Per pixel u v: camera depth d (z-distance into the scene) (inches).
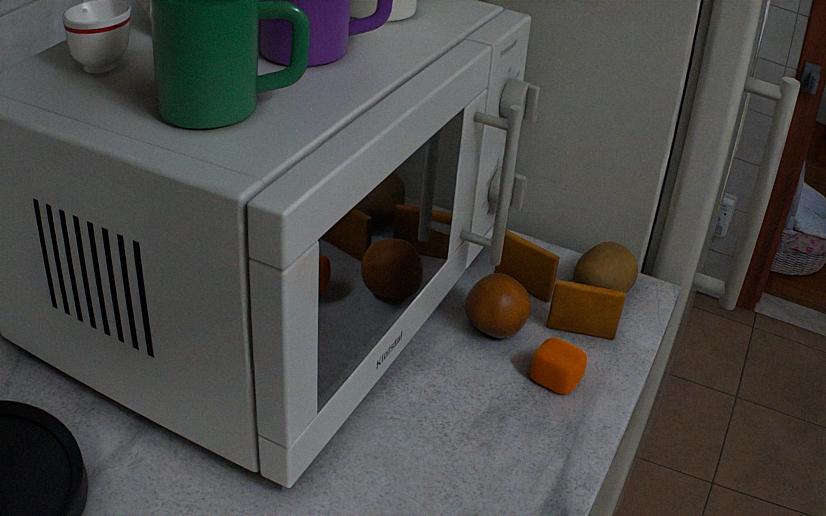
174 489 26.87
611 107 36.60
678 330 43.12
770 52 81.36
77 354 28.84
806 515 70.61
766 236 90.99
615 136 37.17
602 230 39.72
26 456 26.41
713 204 36.81
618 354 33.88
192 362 25.67
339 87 27.06
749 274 94.19
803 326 94.30
